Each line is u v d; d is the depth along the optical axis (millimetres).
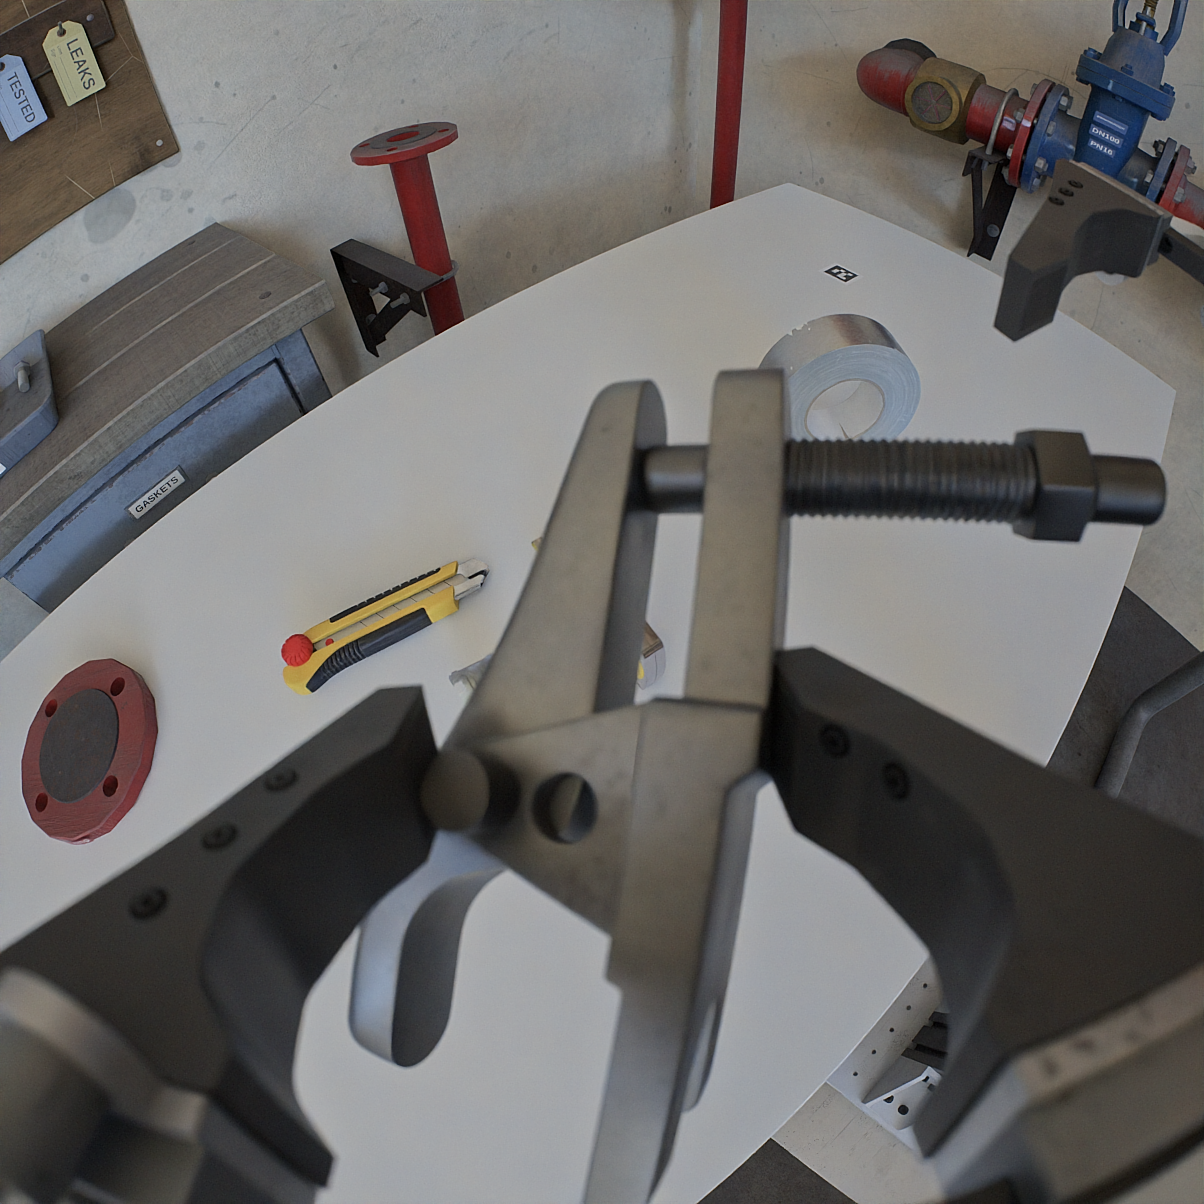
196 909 53
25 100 377
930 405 540
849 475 108
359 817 83
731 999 295
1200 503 965
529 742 101
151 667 427
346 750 85
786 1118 253
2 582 785
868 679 89
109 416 472
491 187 1097
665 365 579
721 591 102
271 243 854
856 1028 277
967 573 434
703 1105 262
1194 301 737
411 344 1236
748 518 104
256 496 520
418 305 845
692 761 84
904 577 435
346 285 1002
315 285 554
